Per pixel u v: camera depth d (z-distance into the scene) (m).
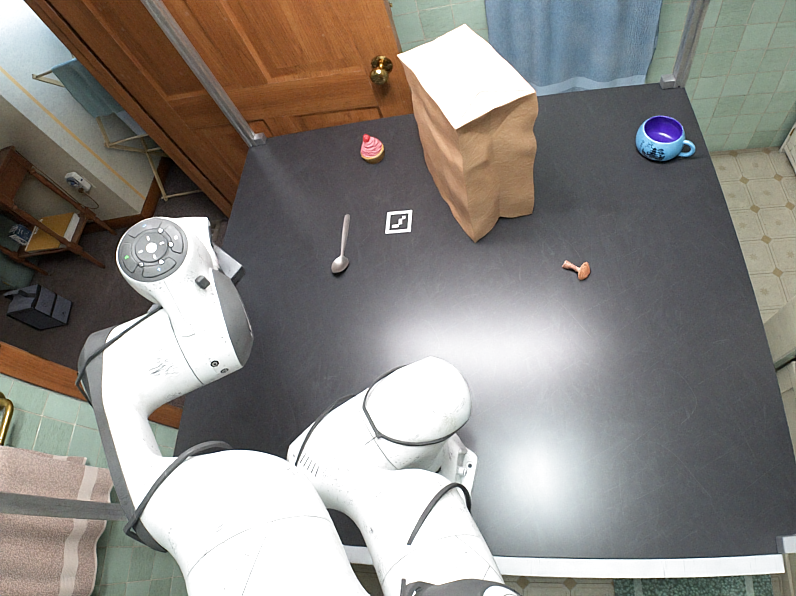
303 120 1.536
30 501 0.644
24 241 2.520
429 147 1.004
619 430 0.809
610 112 1.130
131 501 0.322
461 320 0.984
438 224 1.108
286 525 0.284
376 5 1.113
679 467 0.756
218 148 1.724
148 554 1.405
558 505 0.781
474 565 0.380
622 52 1.441
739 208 1.799
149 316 0.457
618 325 0.894
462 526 0.416
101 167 2.336
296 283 1.136
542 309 0.949
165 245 0.427
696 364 0.823
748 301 0.845
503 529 0.786
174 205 2.682
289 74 1.364
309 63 1.309
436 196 1.146
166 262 0.422
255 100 1.470
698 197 0.968
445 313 1.001
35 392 1.102
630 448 0.791
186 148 1.745
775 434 0.733
